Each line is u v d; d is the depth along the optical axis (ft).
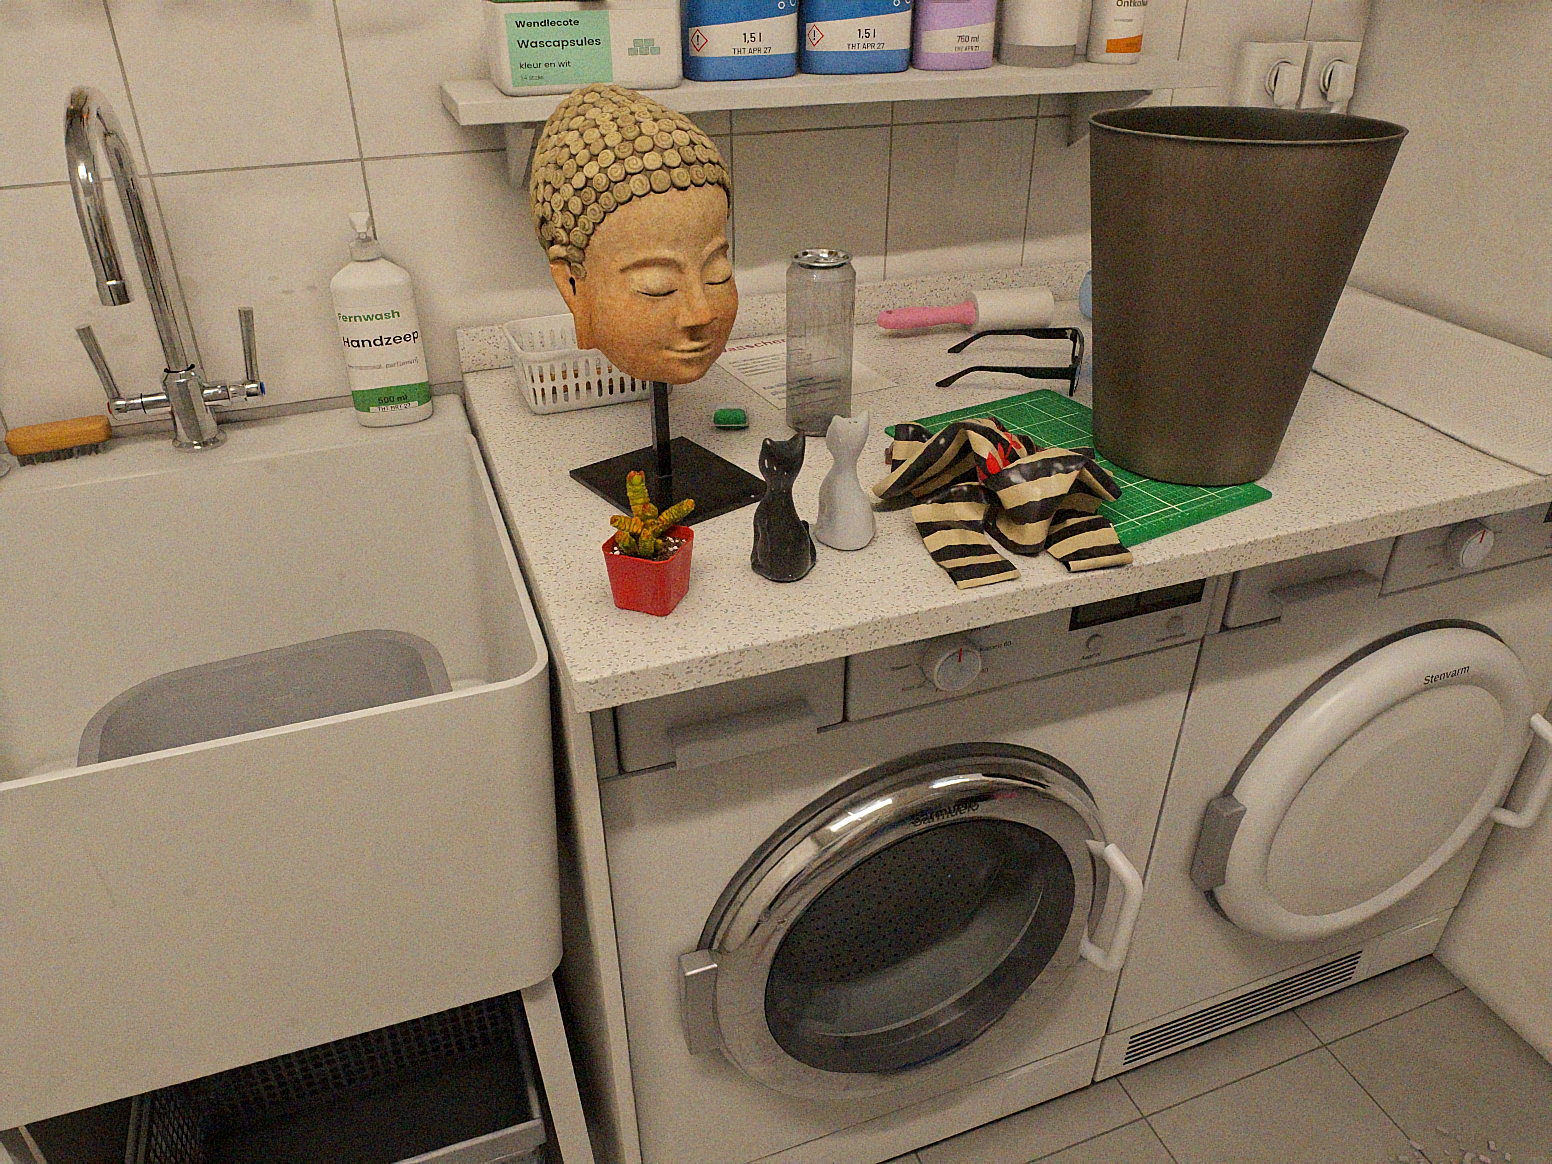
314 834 2.599
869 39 3.694
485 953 3.025
